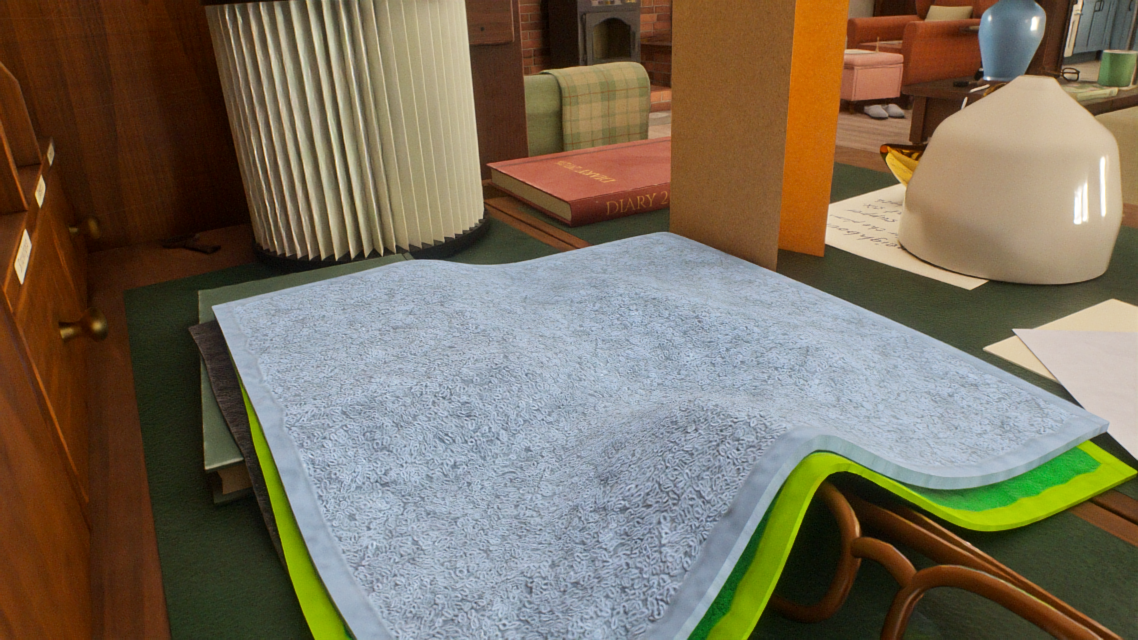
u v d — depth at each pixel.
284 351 0.295
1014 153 0.376
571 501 0.219
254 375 0.277
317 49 0.390
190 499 0.248
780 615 0.191
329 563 0.205
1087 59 8.079
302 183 0.427
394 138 0.432
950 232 0.403
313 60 0.402
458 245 0.468
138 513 0.242
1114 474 0.237
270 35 0.390
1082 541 0.213
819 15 0.392
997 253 0.389
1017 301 0.372
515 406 0.264
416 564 0.205
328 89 0.402
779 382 0.274
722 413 0.204
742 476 0.183
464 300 0.337
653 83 6.199
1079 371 0.301
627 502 0.202
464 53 0.460
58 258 0.340
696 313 0.323
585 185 0.544
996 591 0.149
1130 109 1.677
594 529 0.202
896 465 0.200
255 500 0.246
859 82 5.164
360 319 0.321
